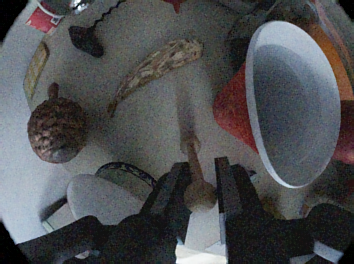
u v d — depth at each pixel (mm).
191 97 139
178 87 138
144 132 143
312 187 156
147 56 129
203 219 158
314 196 137
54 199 533
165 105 140
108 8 119
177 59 129
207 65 134
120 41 130
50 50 124
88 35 112
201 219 158
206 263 1315
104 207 64
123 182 97
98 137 145
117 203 68
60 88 136
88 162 149
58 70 132
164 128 143
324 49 54
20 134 182
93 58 132
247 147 145
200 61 134
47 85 134
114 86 137
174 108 140
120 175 104
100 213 62
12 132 132
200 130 143
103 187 70
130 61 134
